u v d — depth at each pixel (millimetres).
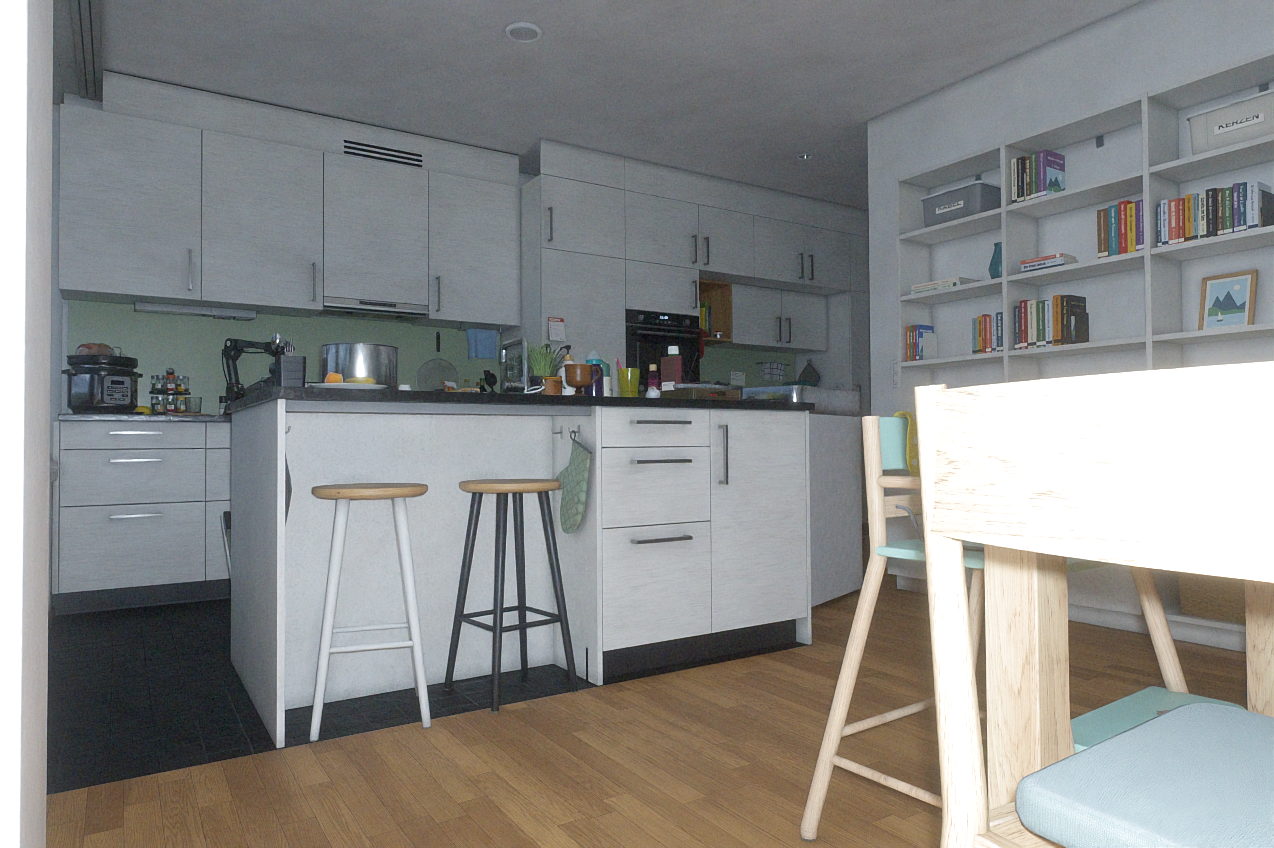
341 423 2371
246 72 3985
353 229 4551
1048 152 3531
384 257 4642
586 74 4028
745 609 2804
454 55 3823
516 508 2551
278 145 4345
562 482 2613
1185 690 1399
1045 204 3546
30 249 814
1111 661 2722
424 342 5096
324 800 1697
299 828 1574
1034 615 967
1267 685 1407
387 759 1915
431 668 2501
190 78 4047
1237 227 2925
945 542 666
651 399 2590
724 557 2758
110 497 3648
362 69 3960
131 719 2210
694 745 1990
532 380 2673
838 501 3754
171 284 4058
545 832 1551
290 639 2283
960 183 4131
